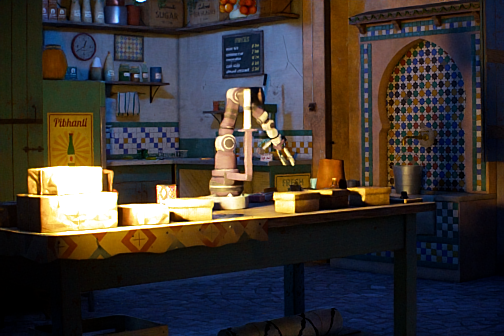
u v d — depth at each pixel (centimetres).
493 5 656.1
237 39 865.5
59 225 282.7
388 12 751.5
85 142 647.7
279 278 714.3
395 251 396.1
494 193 707.8
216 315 567.1
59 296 280.6
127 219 300.9
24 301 586.4
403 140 733.7
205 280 706.4
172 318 556.7
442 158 744.1
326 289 660.8
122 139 887.8
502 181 706.1
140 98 901.7
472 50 706.7
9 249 287.5
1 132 572.9
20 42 580.4
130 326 350.7
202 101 906.6
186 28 881.6
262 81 845.3
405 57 766.6
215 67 891.1
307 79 806.1
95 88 652.4
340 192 370.3
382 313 569.9
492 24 655.6
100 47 868.5
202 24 864.5
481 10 652.2
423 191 754.0
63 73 661.0
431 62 748.1
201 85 906.9
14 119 578.9
